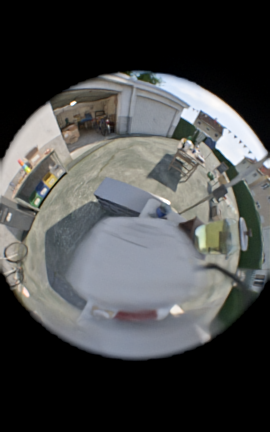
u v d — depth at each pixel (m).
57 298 0.488
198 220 0.397
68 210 1.143
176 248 0.053
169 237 0.068
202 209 1.637
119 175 1.518
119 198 0.863
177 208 1.490
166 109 1.297
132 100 0.772
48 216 1.010
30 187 0.670
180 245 0.057
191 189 1.767
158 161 1.889
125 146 1.959
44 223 0.946
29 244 0.667
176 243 0.060
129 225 0.089
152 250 0.051
